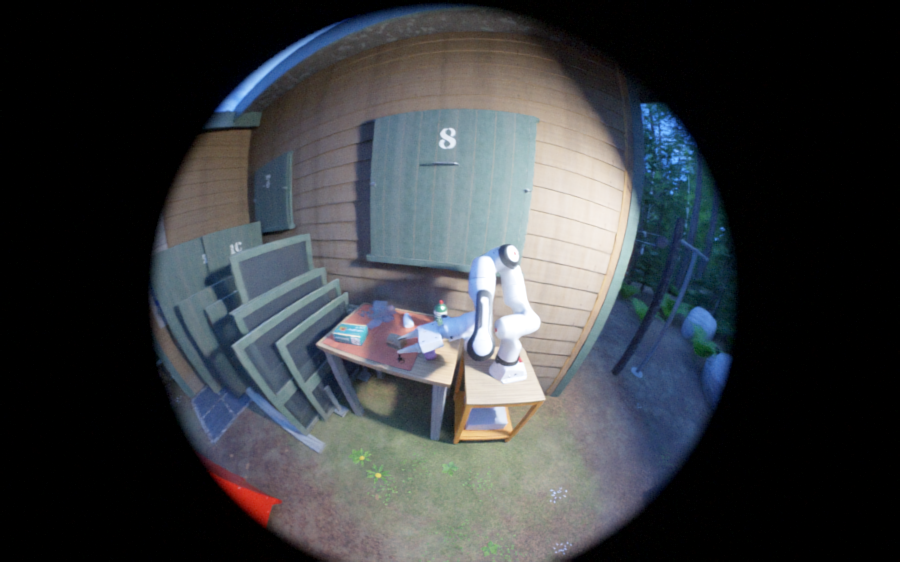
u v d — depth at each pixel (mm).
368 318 1096
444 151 782
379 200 963
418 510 595
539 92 530
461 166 805
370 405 1293
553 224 877
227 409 717
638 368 1475
